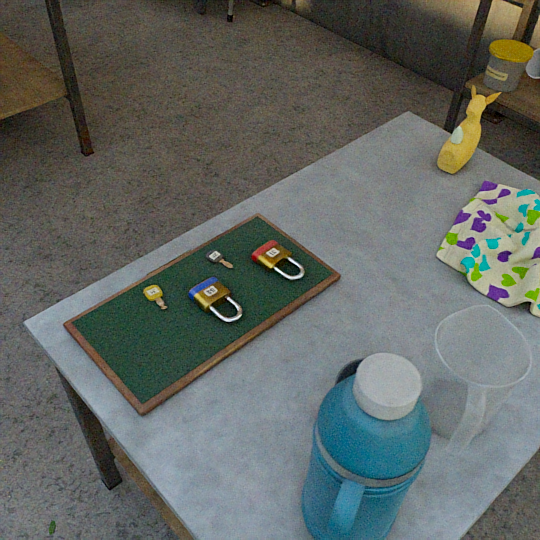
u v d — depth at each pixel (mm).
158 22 2789
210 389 818
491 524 1261
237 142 2162
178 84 2421
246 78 2469
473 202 1062
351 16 2648
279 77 2483
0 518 1238
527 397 825
